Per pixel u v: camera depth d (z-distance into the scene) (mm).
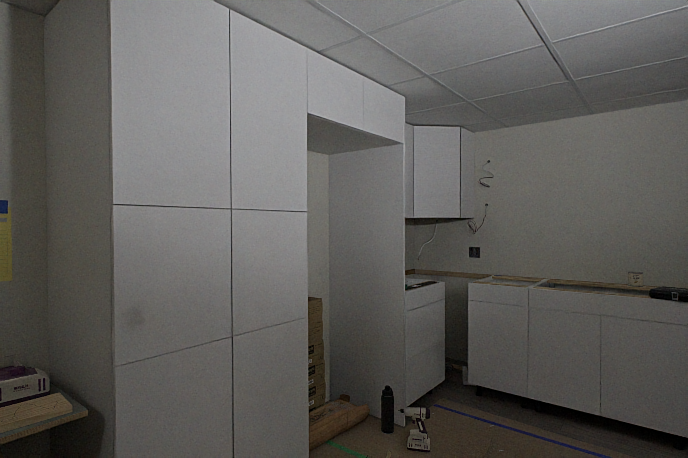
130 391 1242
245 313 1584
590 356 2503
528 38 1789
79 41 1344
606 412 2454
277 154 1709
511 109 2878
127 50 1226
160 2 1306
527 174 3303
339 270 2899
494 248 3481
